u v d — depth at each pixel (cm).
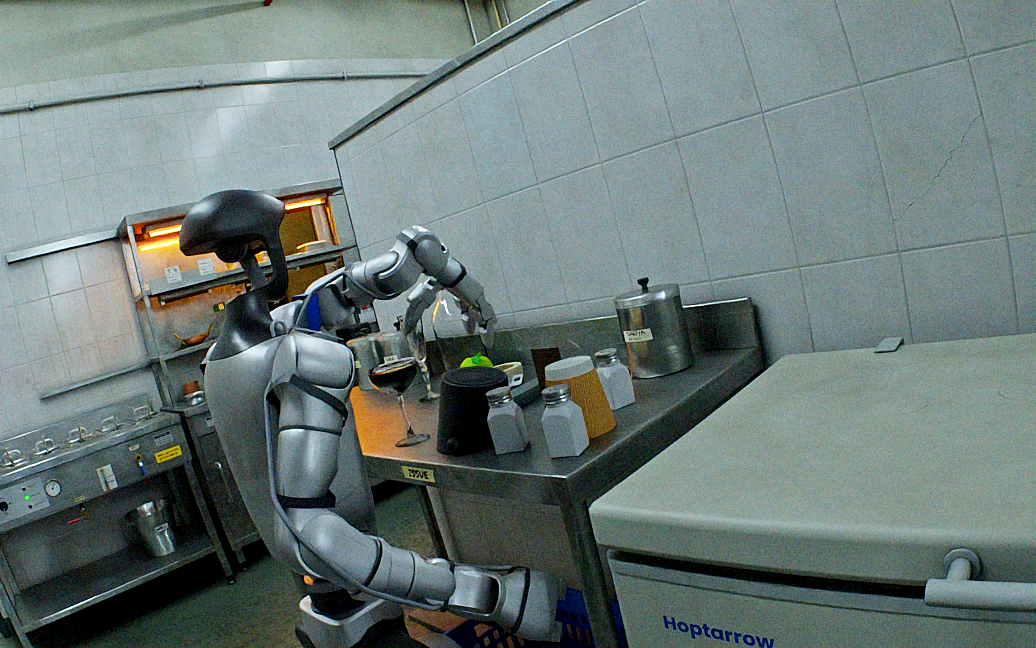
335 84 412.5
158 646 221.4
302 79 395.0
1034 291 84.3
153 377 317.8
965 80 83.8
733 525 57.7
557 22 137.5
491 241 171.4
